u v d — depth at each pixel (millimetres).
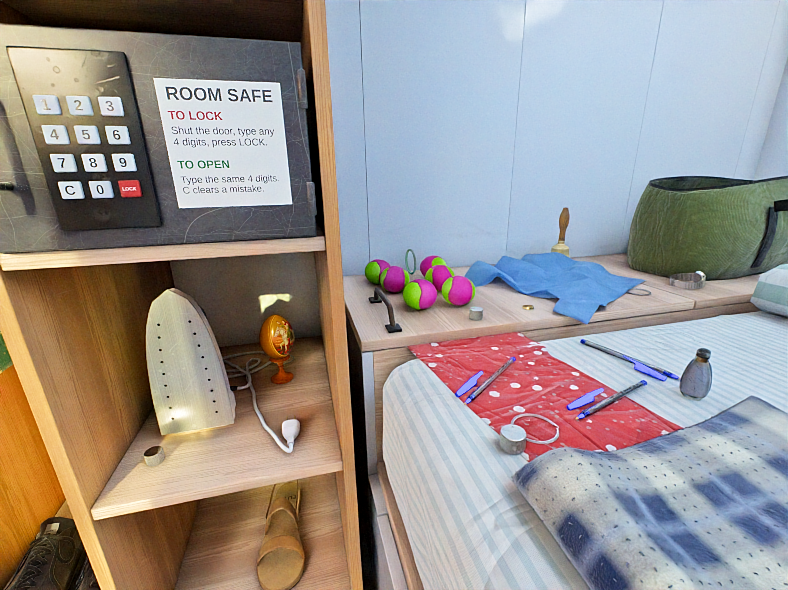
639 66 1004
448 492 344
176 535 744
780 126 1144
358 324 650
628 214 1142
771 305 676
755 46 1074
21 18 444
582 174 1061
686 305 737
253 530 824
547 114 981
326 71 390
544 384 489
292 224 420
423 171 945
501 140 971
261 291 927
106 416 540
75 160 349
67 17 457
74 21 469
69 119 338
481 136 955
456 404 450
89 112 338
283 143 392
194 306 563
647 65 1009
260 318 947
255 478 529
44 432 434
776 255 878
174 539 733
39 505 825
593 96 997
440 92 897
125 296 631
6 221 354
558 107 982
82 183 355
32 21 463
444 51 871
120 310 610
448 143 939
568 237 1113
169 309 545
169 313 547
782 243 865
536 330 663
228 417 620
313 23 374
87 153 349
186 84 356
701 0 991
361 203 930
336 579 721
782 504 287
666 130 1086
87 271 528
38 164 347
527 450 372
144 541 614
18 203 352
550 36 921
